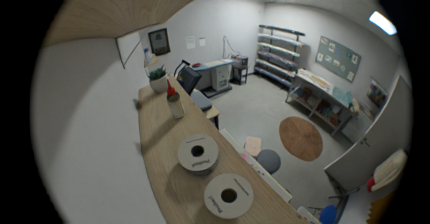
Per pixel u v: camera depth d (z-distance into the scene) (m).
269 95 3.019
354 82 1.320
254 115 2.438
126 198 0.082
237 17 2.310
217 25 2.210
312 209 0.850
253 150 1.600
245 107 2.645
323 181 1.138
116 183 0.082
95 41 0.093
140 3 0.071
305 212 0.482
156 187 0.175
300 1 1.322
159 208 0.143
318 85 1.797
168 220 0.125
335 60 1.612
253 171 0.207
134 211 0.077
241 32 2.695
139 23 0.186
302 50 2.352
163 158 0.229
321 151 1.583
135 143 0.223
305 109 2.548
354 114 1.155
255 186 0.183
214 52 2.658
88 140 0.064
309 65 2.390
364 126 1.082
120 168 0.112
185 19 1.732
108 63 0.169
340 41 1.229
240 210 0.131
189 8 1.601
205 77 2.967
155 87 0.403
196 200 0.164
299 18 1.842
